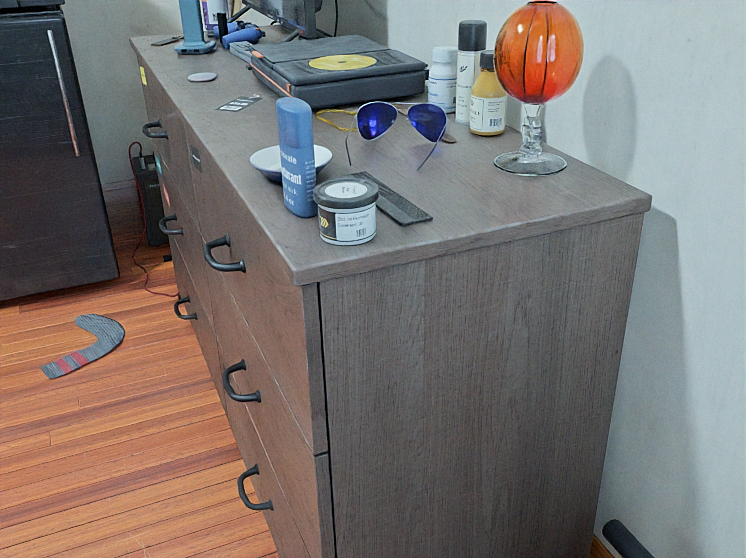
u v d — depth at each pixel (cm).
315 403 83.8
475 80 112.1
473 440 96.3
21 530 149.8
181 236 178.7
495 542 107.5
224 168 100.2
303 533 104.3
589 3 96.8
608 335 97.6
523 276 87.3
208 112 124.9
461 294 84.8
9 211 214.1
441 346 87.1
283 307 86.3
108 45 251.2
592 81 99.3
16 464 166.9
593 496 112.0
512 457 100.8
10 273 221.8
